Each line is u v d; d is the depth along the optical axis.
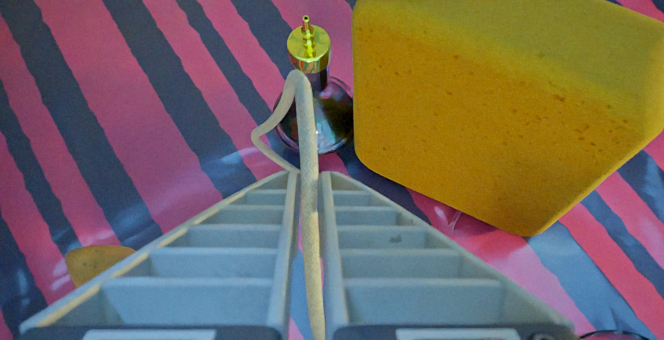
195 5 0.458
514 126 0.257
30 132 0.418
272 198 0.151
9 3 0.460
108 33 0.449
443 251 0.115
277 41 0.446
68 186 0.403
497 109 0.251
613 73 0.216
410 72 0.258
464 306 0.102
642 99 0.214
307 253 0.170
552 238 0.386
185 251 0.111
